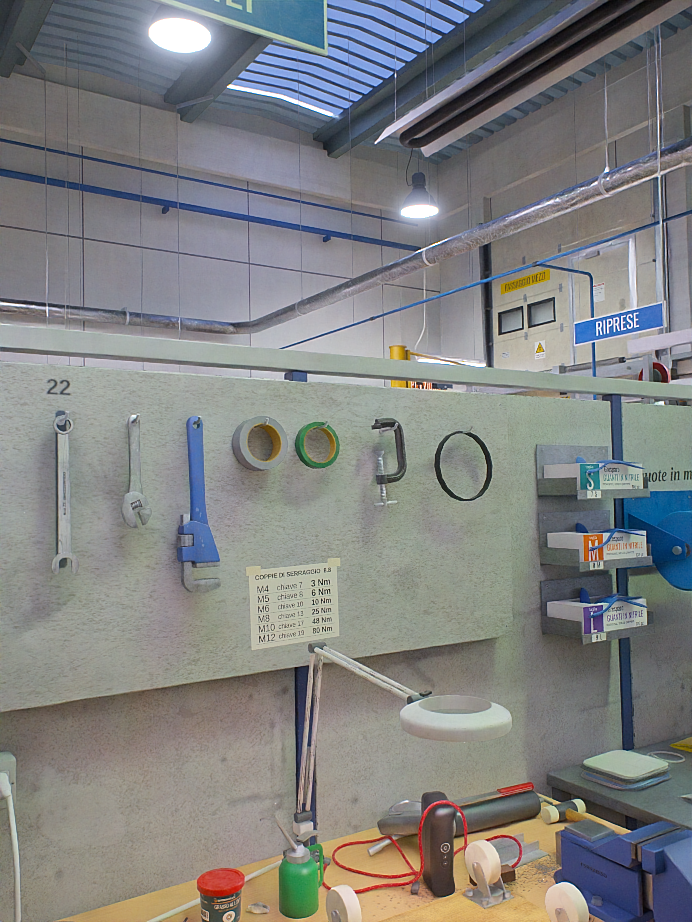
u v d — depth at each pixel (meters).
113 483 1.530
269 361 1.766
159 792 1.599
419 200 10.600
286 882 1.475
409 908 1.498
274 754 1.735
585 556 2.082
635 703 2.359
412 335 13.709
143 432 1.566
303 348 12.558
